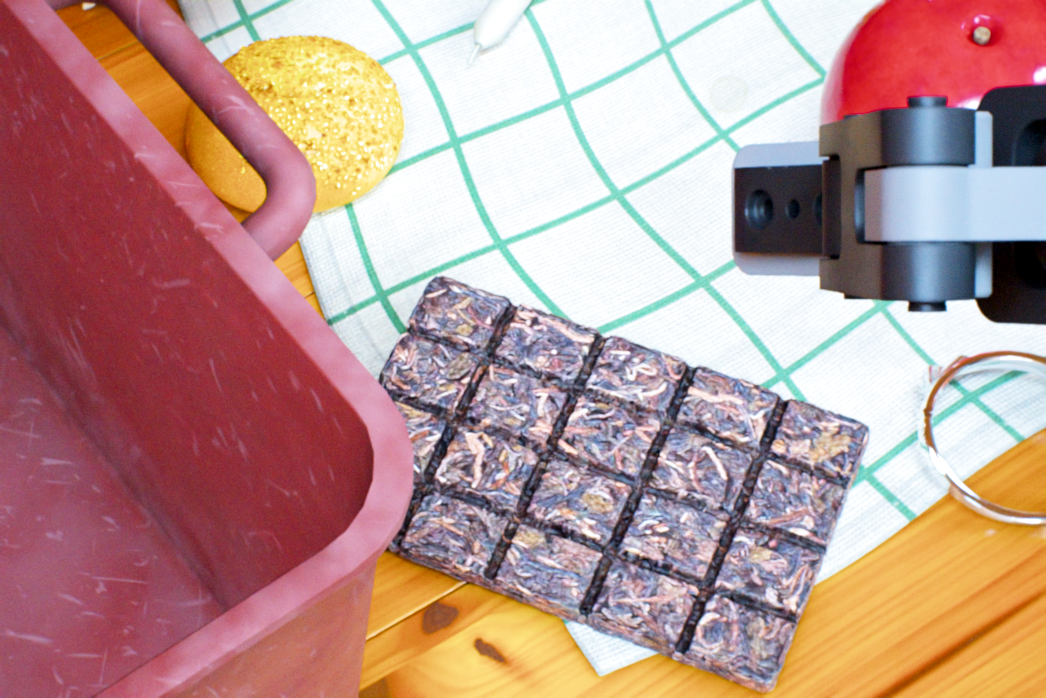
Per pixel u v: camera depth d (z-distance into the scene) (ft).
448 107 2.726
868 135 0.977
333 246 2.607
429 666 2.318
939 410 2.488
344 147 2.570
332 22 2.800
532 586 2.334
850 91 2.390
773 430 2.452
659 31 2.796
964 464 2.452
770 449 2.429
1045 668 2.323
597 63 2.764
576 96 2.736
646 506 2.386
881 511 2.418
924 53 2.342
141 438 2.275
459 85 2.745
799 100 2.737
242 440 2.012
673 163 2.681
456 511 2.380
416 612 2.357
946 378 2.422
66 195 2.097
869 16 2.423
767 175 1.222
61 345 2.356
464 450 2.420
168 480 2.267
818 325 2.554
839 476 2.416
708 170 2.676
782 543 2.364
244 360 1.906
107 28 2.795
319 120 2.564
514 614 2.352
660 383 2.469
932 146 0.933
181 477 2.224
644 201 2.648
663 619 2.315
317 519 1.946
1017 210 0.940
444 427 2.437
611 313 2.561
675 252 2.609
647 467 2.424
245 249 1.835
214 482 2.141
